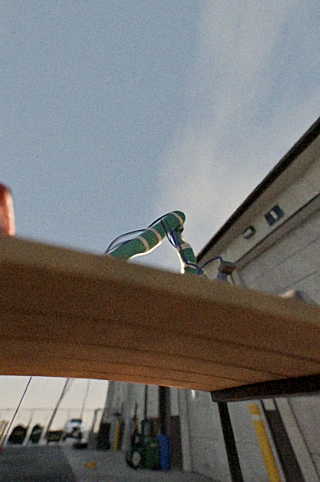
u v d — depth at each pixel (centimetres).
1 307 31.0
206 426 574.1
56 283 24.6
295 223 443.2
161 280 25.9
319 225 404.9
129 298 27.1
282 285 443.4
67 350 47.1
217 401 78.1
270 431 378.2
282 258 459.6
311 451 345.1
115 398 1653.9
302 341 35.2
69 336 39.7
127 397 1253.8
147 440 618.8
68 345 44.2
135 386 1239.6
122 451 1093.8
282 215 454.4
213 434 544.2
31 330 37.3
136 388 1212.6
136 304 28.4
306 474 328.6
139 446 610.2
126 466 615.4
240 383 66.5
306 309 31.5
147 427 820.9
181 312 29.8
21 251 22.5
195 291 26.6
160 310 29.6
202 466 561.5
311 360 43.2
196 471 579.7
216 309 28.4
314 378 50.2
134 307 29.2
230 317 30.2
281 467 353.7
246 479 439.0
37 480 439.8
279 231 462.2
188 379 67.9
